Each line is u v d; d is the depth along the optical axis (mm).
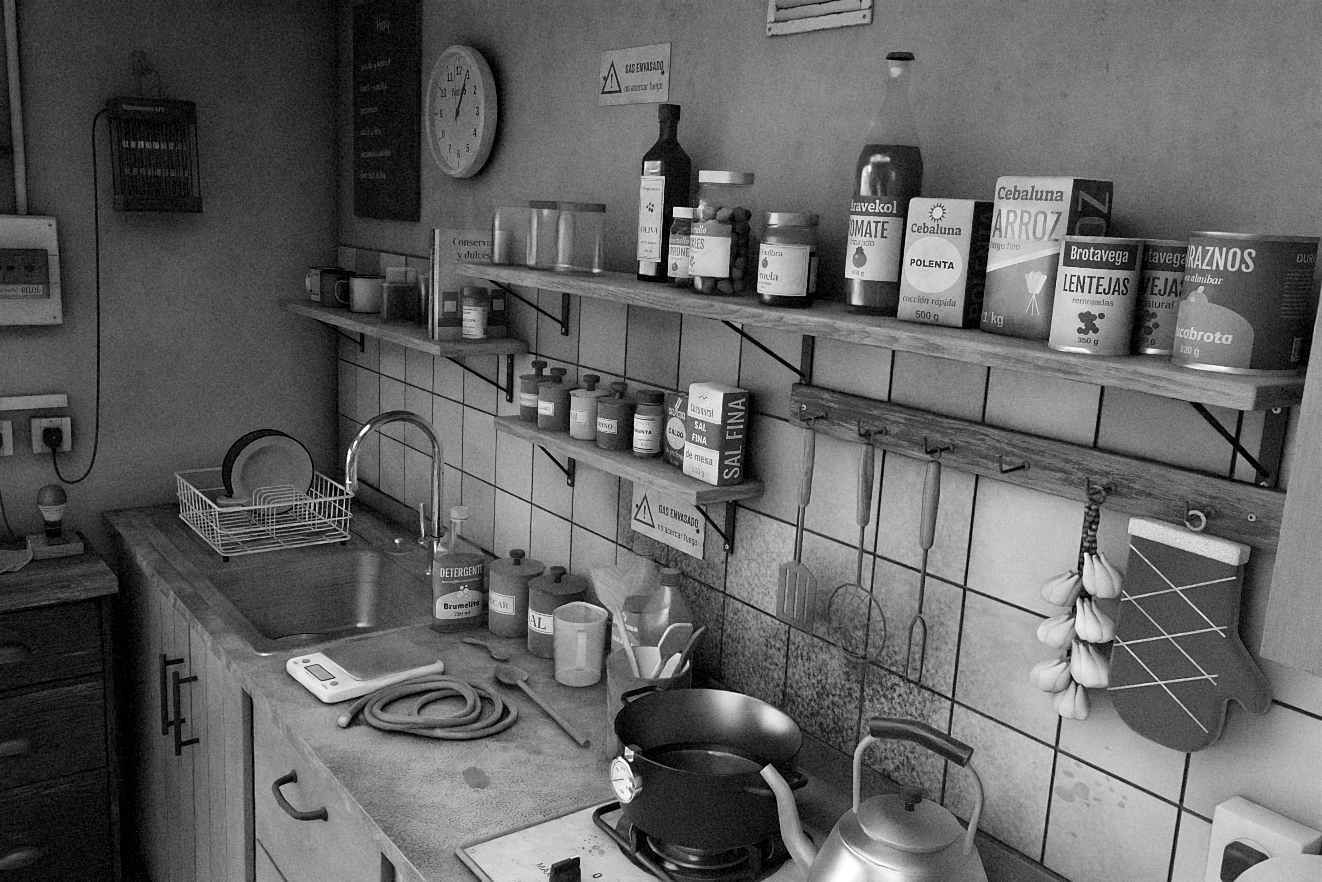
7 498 2645
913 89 1424
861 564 1490
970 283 1239
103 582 2427
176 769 2366
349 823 1563
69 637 2452
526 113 2176
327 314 2547
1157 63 1169
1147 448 1201
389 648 1944
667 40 1812
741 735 1526
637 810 1367
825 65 1541
